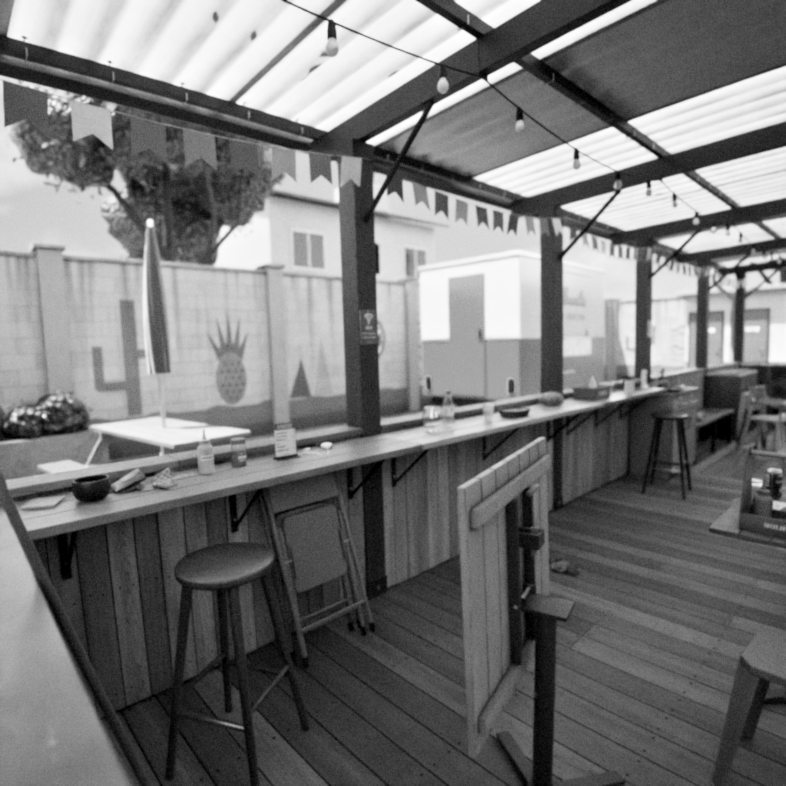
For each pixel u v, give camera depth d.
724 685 2.005
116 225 10.154
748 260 8.414
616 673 2.126
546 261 4.089
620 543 3.514
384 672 2.200
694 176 3.864
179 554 2.106
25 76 2.101
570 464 4.420
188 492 1.762
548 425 4.105
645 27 2.086
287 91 2.465
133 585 1.985
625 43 2.191
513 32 1.897
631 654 2.252
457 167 3.685
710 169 3.889
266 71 2.275
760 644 1.560
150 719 1.926
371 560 2.846
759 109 2.853
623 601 2.725
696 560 3.184
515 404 3.736
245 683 1.553
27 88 1.623
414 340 10.642
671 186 4.271
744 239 6.687
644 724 1.823
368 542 2.823
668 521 3.894
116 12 1.808
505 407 3.649
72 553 1.690
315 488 2.482
